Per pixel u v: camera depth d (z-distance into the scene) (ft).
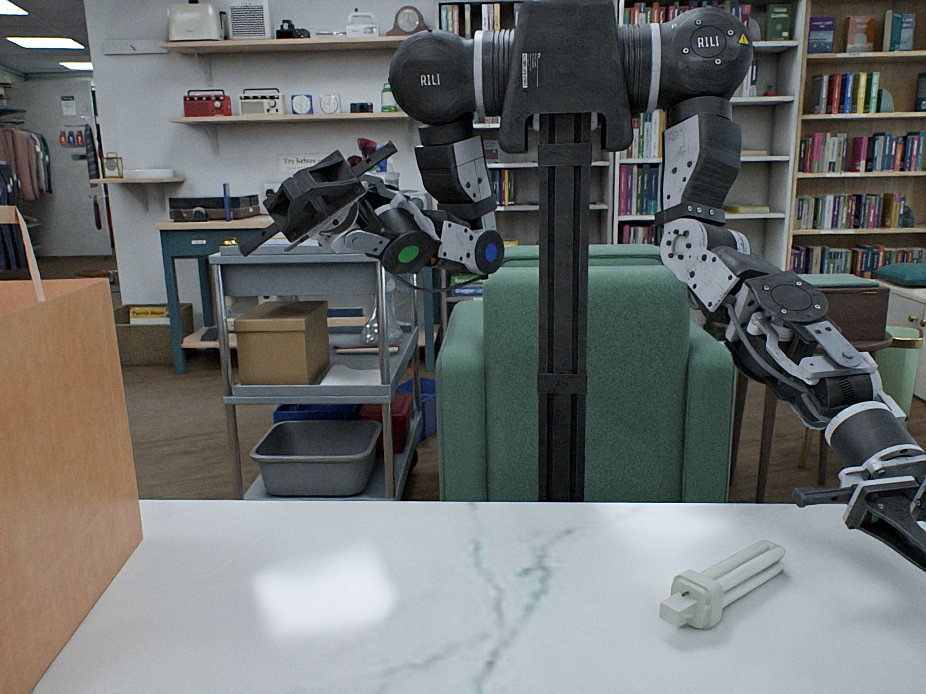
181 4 12.511
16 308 2.125
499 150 13.247
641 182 12.634
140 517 2.293
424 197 12.775
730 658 1.704
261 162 13.738
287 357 6.264
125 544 2.171
